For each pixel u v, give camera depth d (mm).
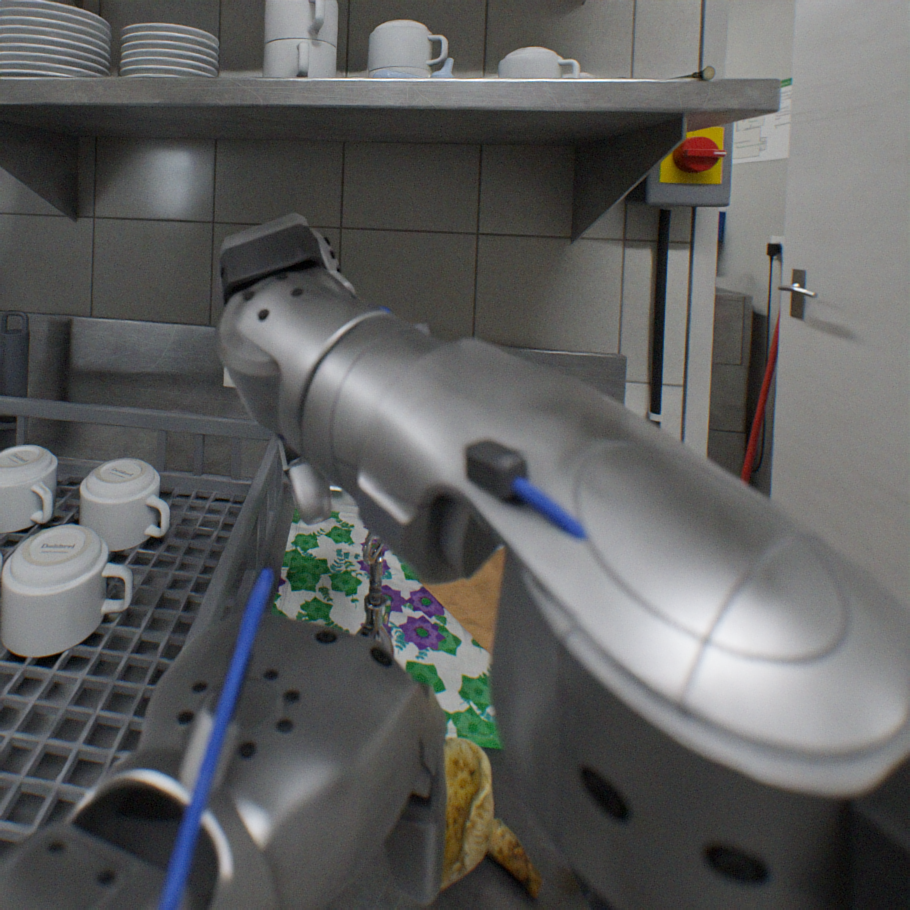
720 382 2059
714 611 89
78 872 111
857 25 1478
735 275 2219
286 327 190
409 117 551
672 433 747
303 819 139
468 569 140
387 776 158
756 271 2098
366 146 805
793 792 76
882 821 71
